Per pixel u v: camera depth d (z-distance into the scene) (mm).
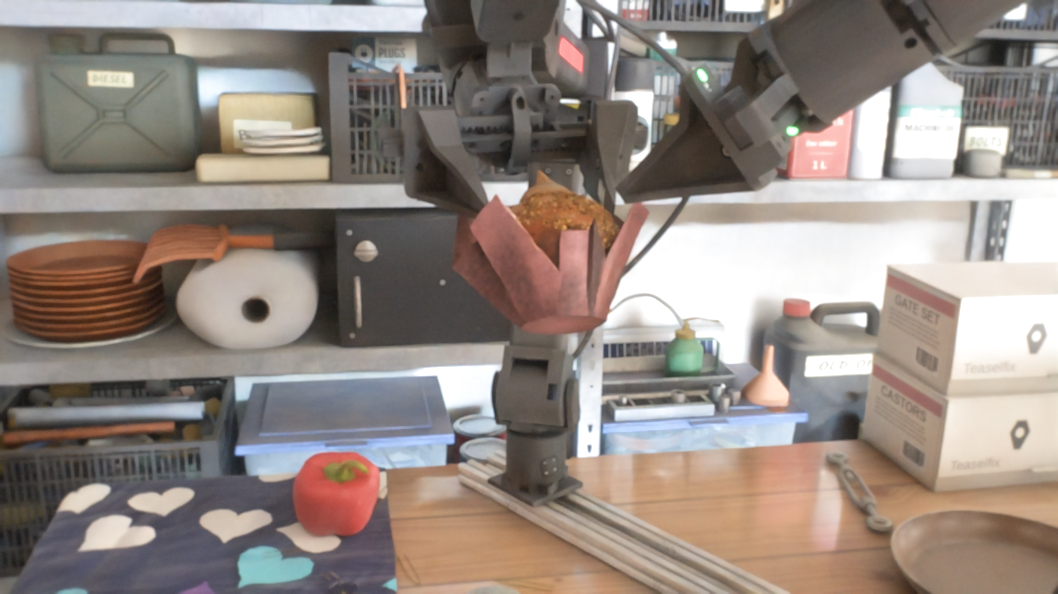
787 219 2046
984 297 986
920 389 1051
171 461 1639
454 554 895
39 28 1698
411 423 1682
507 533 935
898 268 1102
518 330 930
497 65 610
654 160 467
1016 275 1080
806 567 884
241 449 1589
